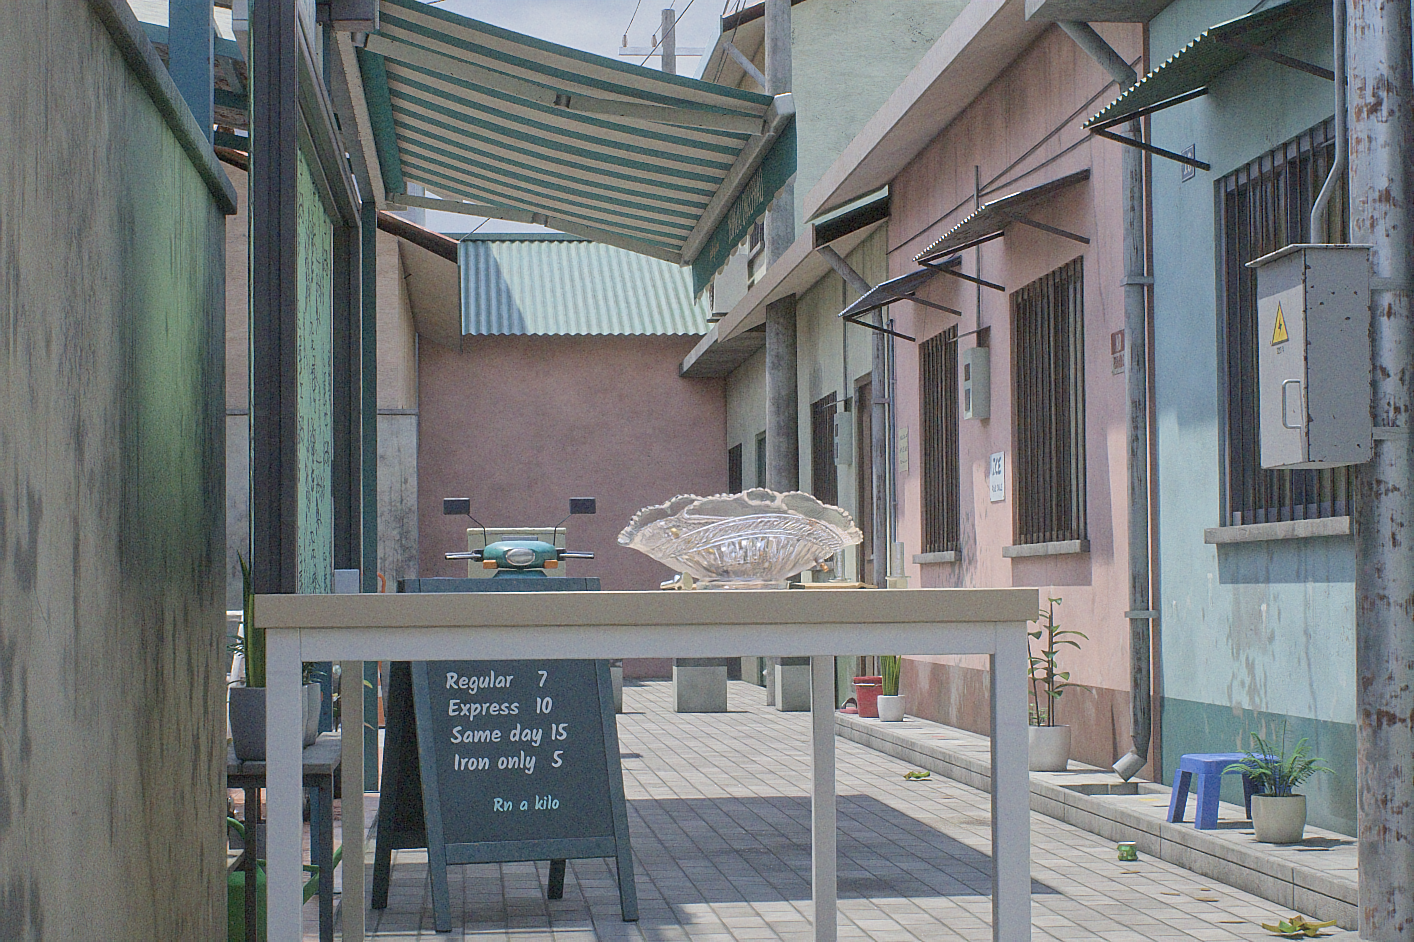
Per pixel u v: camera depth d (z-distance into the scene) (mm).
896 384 15549
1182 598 9336
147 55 2766
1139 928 6391
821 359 18836
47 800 2182
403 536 17880
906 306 15180
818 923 4086
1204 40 7595
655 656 2630
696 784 11325
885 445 15800
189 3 3918
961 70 11586
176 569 3163
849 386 17463
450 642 2613
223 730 3756
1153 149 8945
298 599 2592
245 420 17819
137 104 2804
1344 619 7602
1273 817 7307
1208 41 7672
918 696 14830
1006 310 12364
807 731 15515
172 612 3117
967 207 13312
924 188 14560
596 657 2625
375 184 10400
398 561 17871
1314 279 5284
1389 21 5409
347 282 4076
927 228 14395
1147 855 8135
